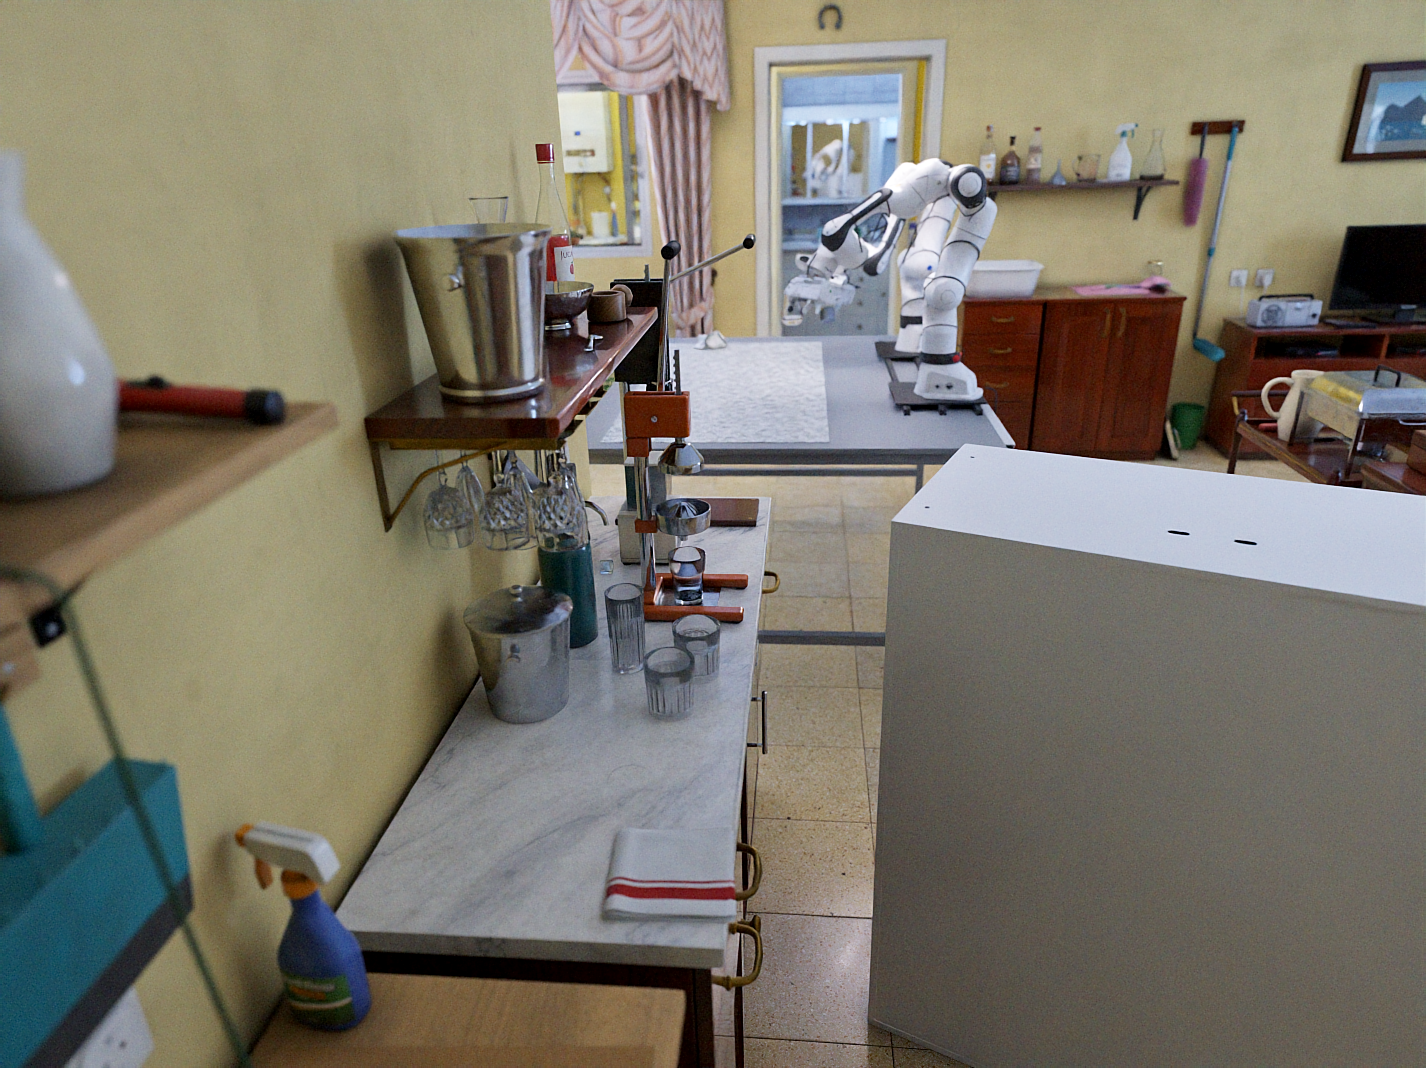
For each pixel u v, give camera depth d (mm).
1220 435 5168
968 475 1693
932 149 4970
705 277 5220
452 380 1230
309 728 1065
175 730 840
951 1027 1834
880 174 7884
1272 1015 1499
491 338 1194
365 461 1192
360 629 1183
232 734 923
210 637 887
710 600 1803
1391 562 1313
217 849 903
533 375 1258
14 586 440
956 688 1560
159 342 815
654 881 1125
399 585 1295
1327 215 4934
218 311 895
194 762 867
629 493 1933
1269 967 1472
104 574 754
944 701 1580
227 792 917
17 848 635
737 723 1433
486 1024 958
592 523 2205
